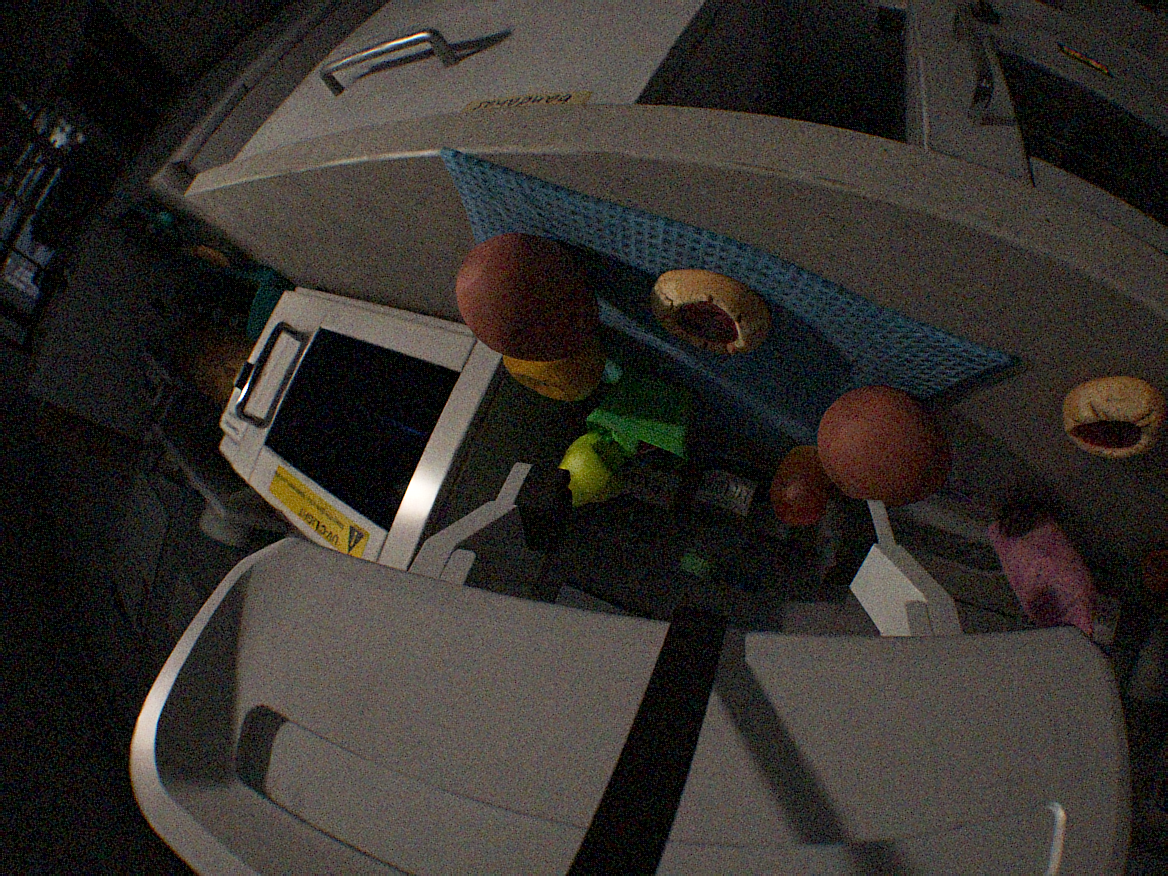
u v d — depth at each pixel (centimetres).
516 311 19.4
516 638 7.6
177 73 121.8
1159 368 9.3
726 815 5.1
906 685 6.2
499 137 17.1
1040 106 24.0
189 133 45.7
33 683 63.4
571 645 7.5
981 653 6.4
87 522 117.6
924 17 22.7
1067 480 19.9
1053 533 20.9
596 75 21.2
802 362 23.5
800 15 34.8
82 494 126.8
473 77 25.0
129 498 105.5
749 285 19.0
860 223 13.2
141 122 154.4
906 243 12.9
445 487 32.9
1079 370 12.6
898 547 9.7
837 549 10.4
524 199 19.3
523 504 11.4
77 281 76.0
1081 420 13.0
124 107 138.1
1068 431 14.2
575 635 7.6
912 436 18.2
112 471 116.7
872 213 12.5
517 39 25.7
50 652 83.2
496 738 6.1
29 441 187.3
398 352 38.4
